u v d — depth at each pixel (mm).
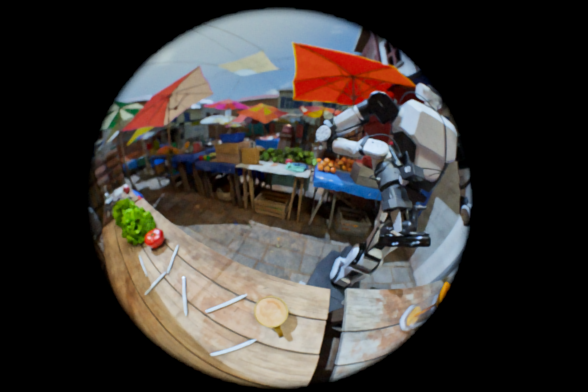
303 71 974
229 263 382
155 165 2102
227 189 2222
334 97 1915
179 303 204
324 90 1712
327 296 290
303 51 575
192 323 166
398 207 215
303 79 1286
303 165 1439
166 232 440
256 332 191
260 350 143
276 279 348
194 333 140
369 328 148
